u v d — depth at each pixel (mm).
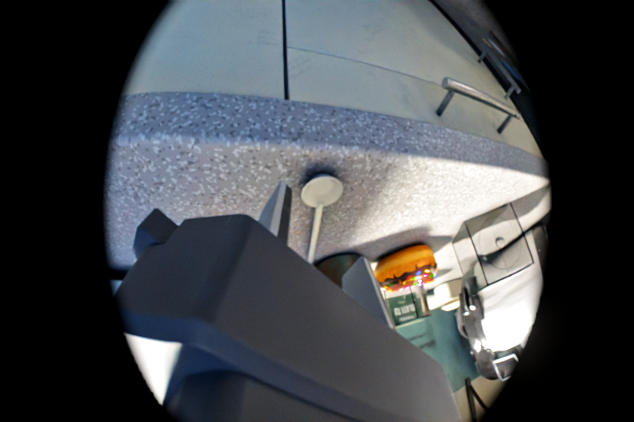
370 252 292
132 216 143
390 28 388
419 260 280
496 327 369
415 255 283
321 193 160
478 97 255
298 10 313
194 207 150
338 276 257
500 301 373
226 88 189
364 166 150
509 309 352
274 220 72
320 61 253
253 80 204
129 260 194
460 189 202
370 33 344
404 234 264
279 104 137
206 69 195
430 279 299
